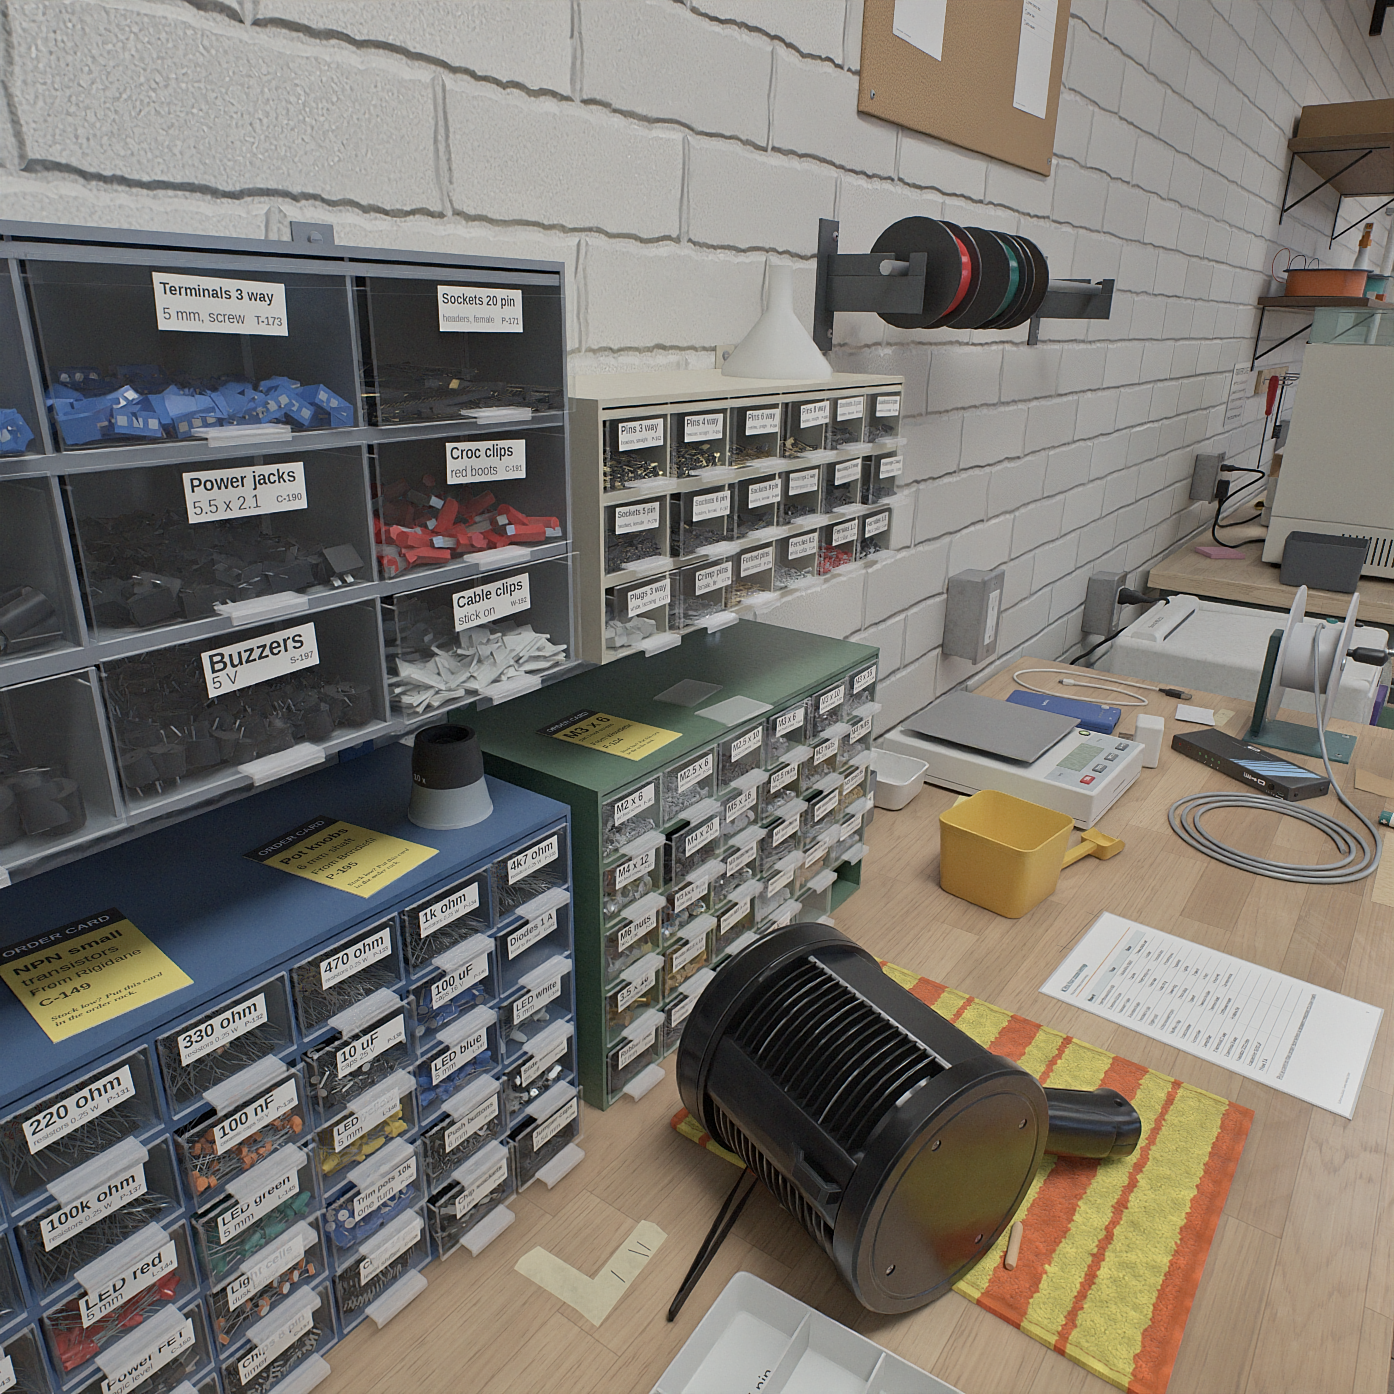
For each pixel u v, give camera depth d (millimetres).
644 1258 560
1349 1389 499
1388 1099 688
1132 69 1471
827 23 850
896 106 956
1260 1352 516
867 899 910
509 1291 539
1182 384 2128
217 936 442
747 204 816
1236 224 2210
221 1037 414
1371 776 1183
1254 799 1110
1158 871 968
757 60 787
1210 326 2220
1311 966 829
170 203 470
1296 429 2098
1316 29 2445
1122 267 1632
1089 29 1309
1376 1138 655
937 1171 493
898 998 562
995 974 810
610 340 723
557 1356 506
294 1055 450
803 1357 506
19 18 410
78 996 401
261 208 504
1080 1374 503
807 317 922
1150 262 1751
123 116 447
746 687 752
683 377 707
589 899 613
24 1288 374
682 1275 550
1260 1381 502
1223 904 915
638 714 697
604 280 706
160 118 459
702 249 783
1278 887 945
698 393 579
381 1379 493
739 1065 548
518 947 552
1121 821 1064
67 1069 367
